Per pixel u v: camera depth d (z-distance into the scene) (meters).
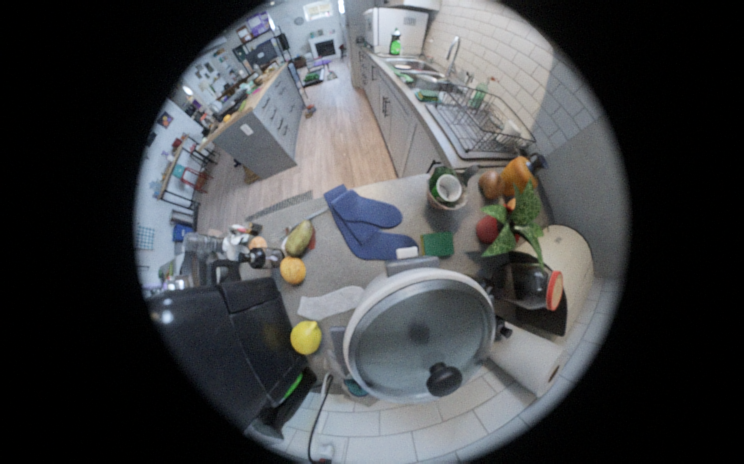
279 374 0.132
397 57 0.645
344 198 0.323
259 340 0.144
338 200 0.320
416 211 0.338
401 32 0.482
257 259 0.213
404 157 0.895
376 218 0.325
